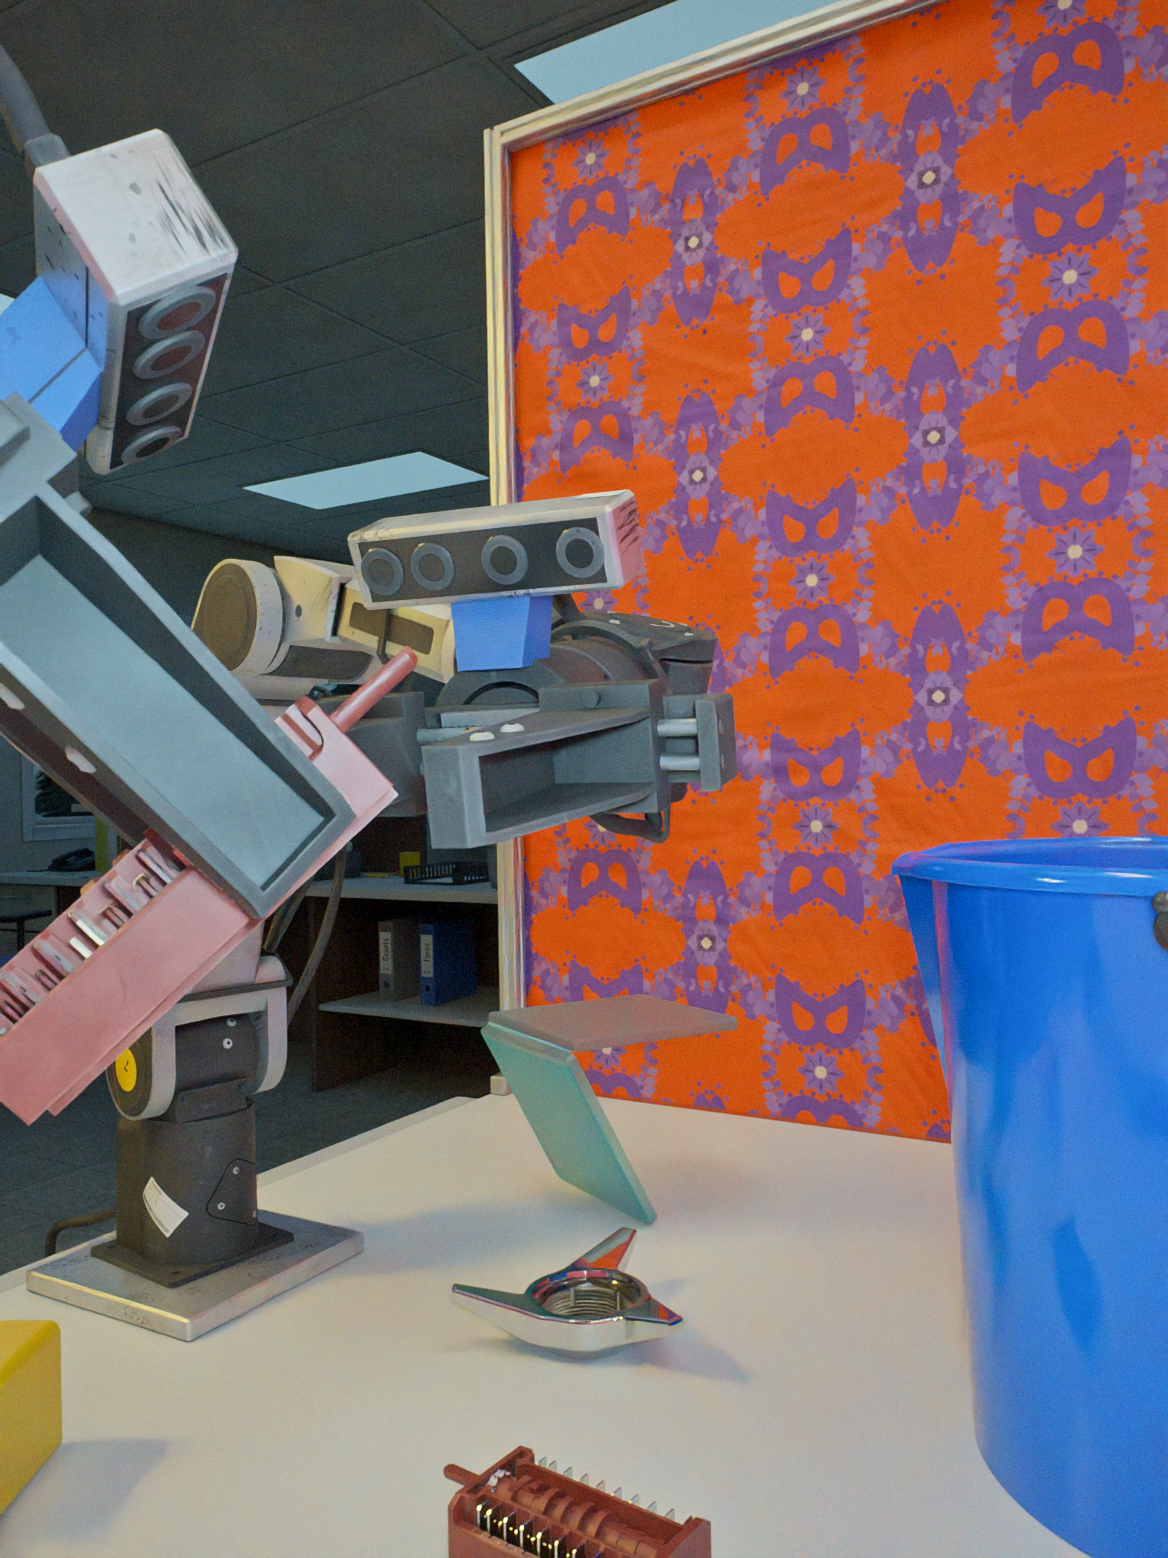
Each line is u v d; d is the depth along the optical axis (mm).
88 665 205
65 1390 592
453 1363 613
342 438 5300
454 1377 598
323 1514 487
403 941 4391
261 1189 888
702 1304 677
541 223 1161
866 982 1003
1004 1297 483
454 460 5687
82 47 2501
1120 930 425
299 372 4454
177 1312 650
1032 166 930
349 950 4459
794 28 1011
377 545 368
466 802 278
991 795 950
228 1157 716
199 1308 654
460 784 277
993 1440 501
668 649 460
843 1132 1006
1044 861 629
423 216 3265
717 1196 855
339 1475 514
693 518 1081
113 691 206
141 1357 626
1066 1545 459
